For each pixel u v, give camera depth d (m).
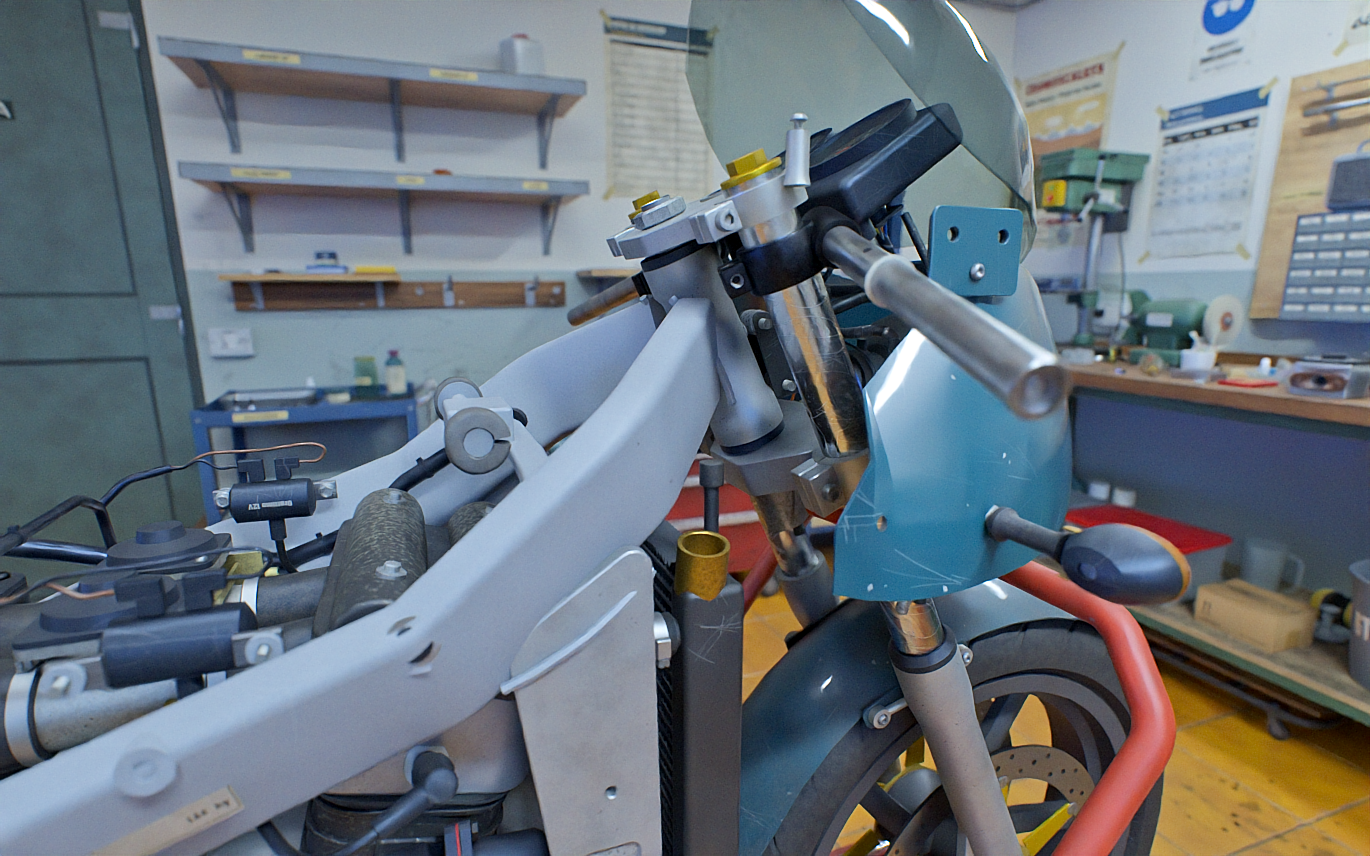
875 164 0.481
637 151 2.608
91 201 2.092
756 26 2.668
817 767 0.628
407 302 2.423
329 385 2.409
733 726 0.471
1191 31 2.408
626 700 0.422
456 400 0.534
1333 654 1.797
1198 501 2.519
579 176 2.556
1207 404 1.844
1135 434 2.720
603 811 0.432
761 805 0.636
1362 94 1.980
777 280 0.453
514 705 0.462
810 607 0.768
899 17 2.868
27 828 0.293
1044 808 0.856
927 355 0.447
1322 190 2.082
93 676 0.332
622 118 2.563
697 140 2.677
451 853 0.430
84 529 2.258
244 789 0.339
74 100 2.031
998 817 0.639
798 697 0.660
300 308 2.312
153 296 2.184
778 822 0.627
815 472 0.506
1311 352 2.165
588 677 0.409
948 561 0.439
